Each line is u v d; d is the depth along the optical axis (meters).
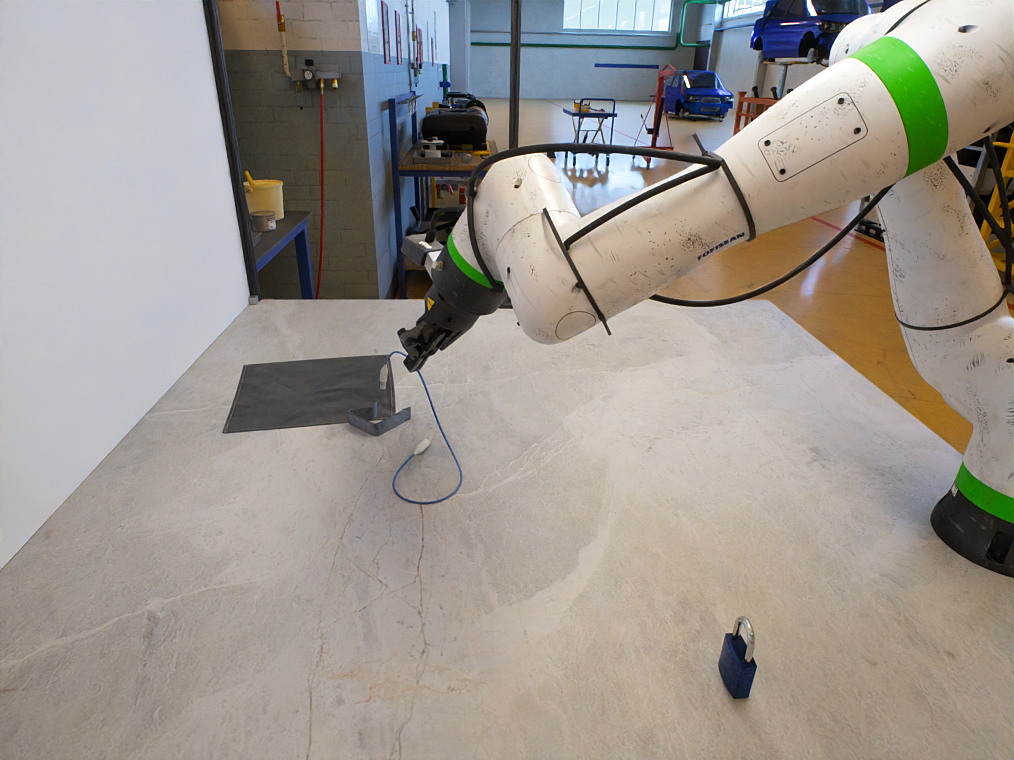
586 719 0.574
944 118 0.535
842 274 4.978
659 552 0.776
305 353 1.293
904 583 0.734
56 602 0.685
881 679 0.616
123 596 0.695
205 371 1.210
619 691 0.601
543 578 0.733
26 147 0.771
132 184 1.017
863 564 0.762
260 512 0.832
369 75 3.261
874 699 0.596
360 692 0.595
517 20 1.299
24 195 0.768
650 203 0.605
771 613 0.691
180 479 0.894
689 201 0.594
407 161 3.948
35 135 0.788
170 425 1.027
